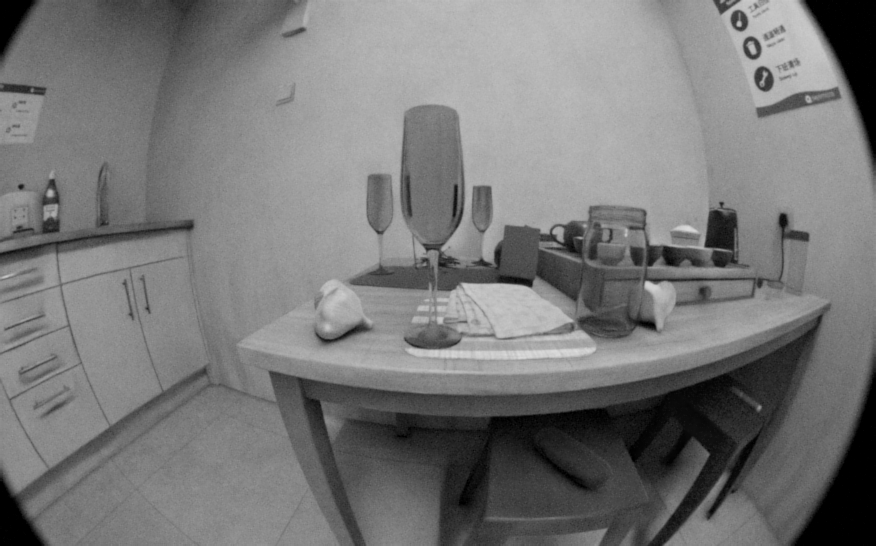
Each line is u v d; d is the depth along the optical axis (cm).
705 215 67.2
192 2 74.4
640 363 17.6
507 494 28.5
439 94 76.6
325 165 85.6
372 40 75.1
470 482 53.4
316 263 92.0
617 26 58.8
